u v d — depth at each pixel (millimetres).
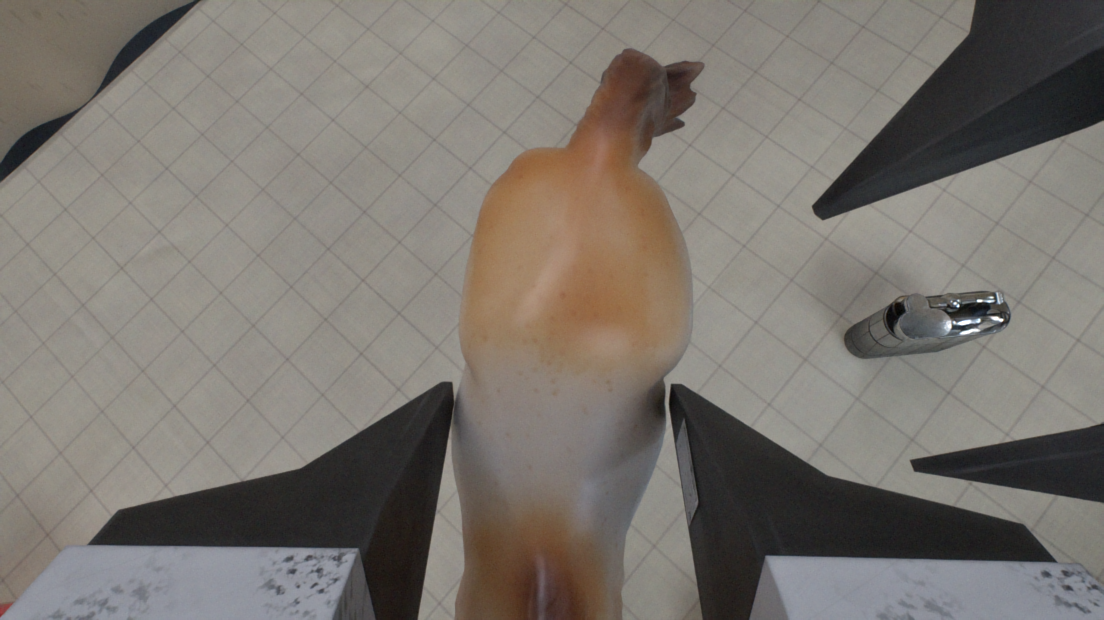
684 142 393
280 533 78
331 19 448
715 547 94
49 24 410
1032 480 106
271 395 378
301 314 390
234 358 387
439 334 377
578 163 121
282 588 68
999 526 78
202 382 385
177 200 422
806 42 402
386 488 87
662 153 392
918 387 339
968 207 362
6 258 424
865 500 84
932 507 82
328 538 77
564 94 411
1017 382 334
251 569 70
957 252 356
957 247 357
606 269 112
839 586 68
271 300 395
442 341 375
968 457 114
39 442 386
